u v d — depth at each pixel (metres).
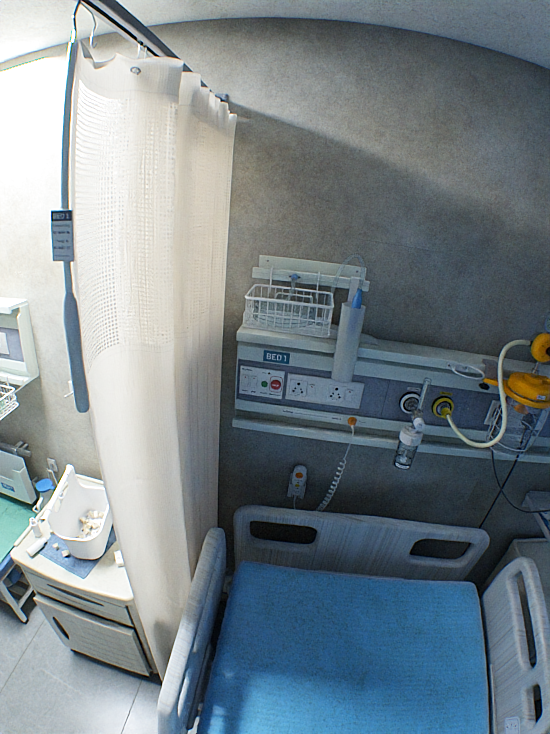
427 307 0.971
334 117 0.814
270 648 0.880
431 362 0.930
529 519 1.211
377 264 0.949
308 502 1.312
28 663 1.168
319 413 1.081
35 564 0.983
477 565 1.346
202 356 0.884
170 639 1.110
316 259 0.970
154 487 0.787
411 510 1.262
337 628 0.927
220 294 1.000
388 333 1.019
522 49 0.601
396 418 1.055
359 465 1.212
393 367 0.989
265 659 0.853
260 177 0.905
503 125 0.739
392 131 0.805
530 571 0.817
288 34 0.737
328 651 0.872
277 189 0.911
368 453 1.188
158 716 0.578
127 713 1.080
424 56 0.706
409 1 0.553
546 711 0.506
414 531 1.087
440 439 1.071
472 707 0.692
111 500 0.656
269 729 0.693
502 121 0.735
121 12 0.348
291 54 0.760
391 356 0.942
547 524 1.018
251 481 1.311
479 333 0.973
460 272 0.917
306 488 1.286
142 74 0.467
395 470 1.200
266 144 0.867
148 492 0.795
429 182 0.840
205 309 0.851
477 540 1.072
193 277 0.758
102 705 1.087
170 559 0.891
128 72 0.456
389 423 1.059
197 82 0.536
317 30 0.722
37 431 1.409
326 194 0.898
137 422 0.717
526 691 0.621
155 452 0.746
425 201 0.862
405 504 1.254
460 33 0.631
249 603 0.988
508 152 0.765
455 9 0.534
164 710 0.577
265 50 0.763
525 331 0.944
